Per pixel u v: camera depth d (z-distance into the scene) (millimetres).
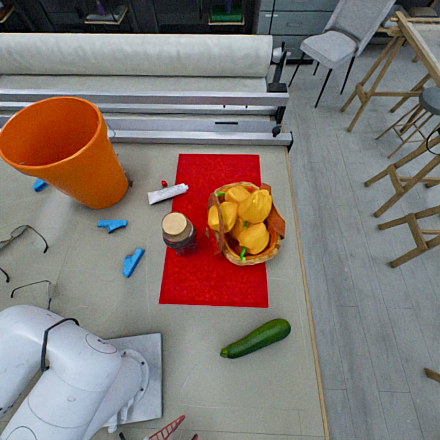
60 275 652
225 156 842
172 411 511
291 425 498
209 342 572
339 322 1396
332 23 2025
